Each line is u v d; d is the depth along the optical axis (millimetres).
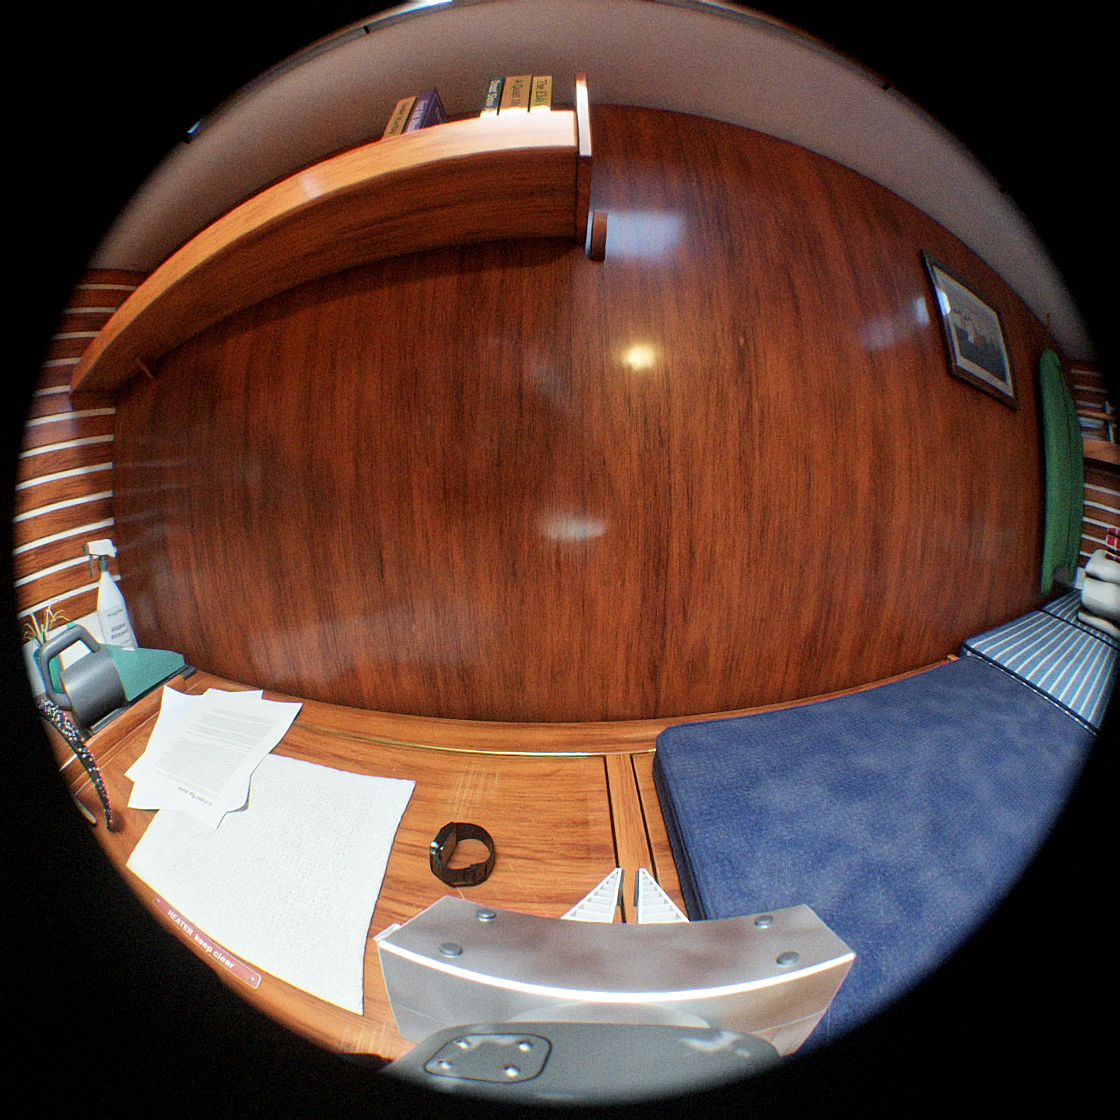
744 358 430
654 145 370
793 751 321
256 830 224
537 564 469
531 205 325
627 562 470
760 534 466
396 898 208
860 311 412
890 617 489
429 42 149
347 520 459
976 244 323
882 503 460
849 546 469
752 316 420
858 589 480
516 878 251
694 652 489
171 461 436
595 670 492
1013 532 469
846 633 491
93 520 375
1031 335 377
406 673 492
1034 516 464
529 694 497
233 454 440
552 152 227
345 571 469
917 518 463
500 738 460
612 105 350
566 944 72
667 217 396
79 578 323
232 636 487
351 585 472
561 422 443
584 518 461
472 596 475
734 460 451
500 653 487
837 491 457
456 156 220
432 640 484
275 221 224
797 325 421
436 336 424
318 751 383
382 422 440
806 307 415
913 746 267
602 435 446
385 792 334
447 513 459
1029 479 449
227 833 199
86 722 164
